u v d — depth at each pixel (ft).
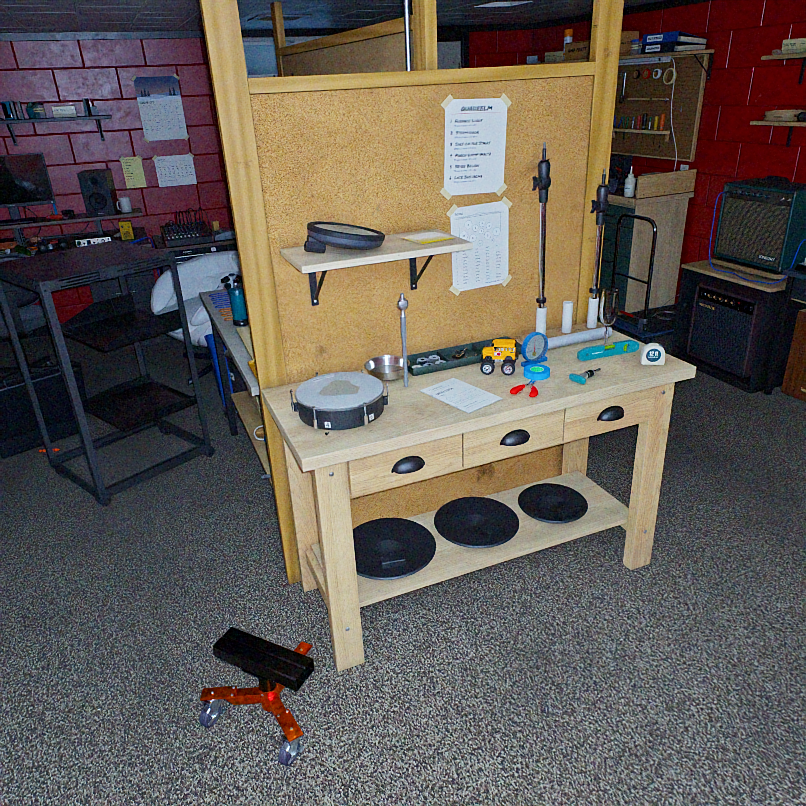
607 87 7.355
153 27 14.780
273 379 7.161
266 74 17.513
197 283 14.836
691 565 8.262
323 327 7.177
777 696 6.526
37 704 6.842
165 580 8.456
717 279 13.379
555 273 8.047
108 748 6.343
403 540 7.715
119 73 15.850
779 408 11.881
